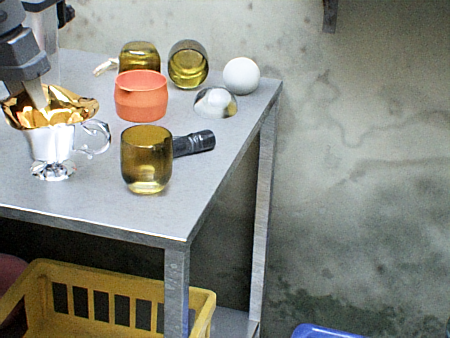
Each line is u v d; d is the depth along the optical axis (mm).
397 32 1696
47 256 2181
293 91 1809
